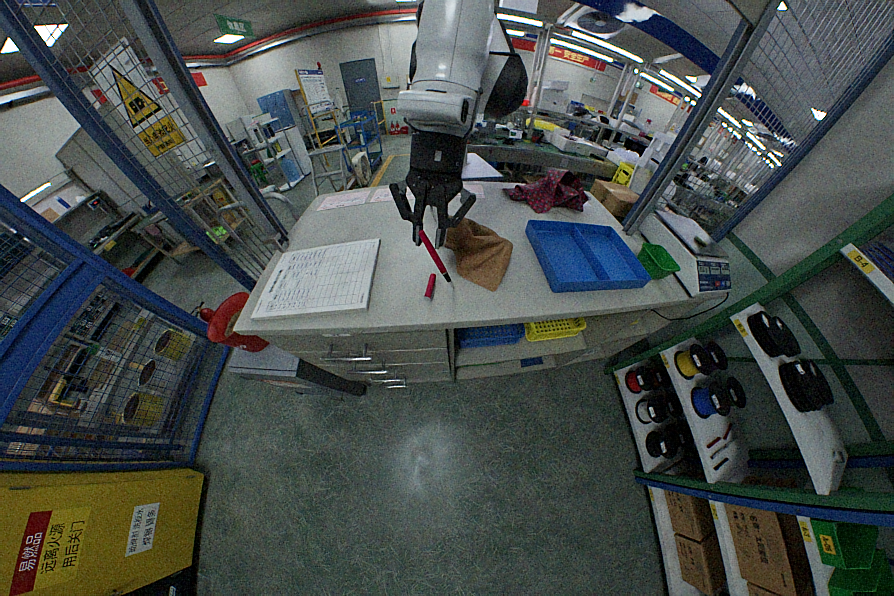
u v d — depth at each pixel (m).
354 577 0.485
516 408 1.043
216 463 0.649
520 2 0.902
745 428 0.463
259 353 0.543
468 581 0.520
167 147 0.188
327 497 0.699
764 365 0.314
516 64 0.183
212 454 0.670
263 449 0.771
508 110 0.239
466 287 0.397
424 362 0.604
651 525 0.594
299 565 0.465
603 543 0.586
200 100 0.153
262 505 0.596
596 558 0.544
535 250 0.458
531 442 0.933
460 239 0.408
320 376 0.655
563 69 3.484
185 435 0.675
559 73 3.584
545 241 0.491
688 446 0.671
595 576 0.488
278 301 0.344
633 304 0.391
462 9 0.099
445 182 0.247
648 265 0.431
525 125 2.023
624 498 0.710
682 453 0.722
